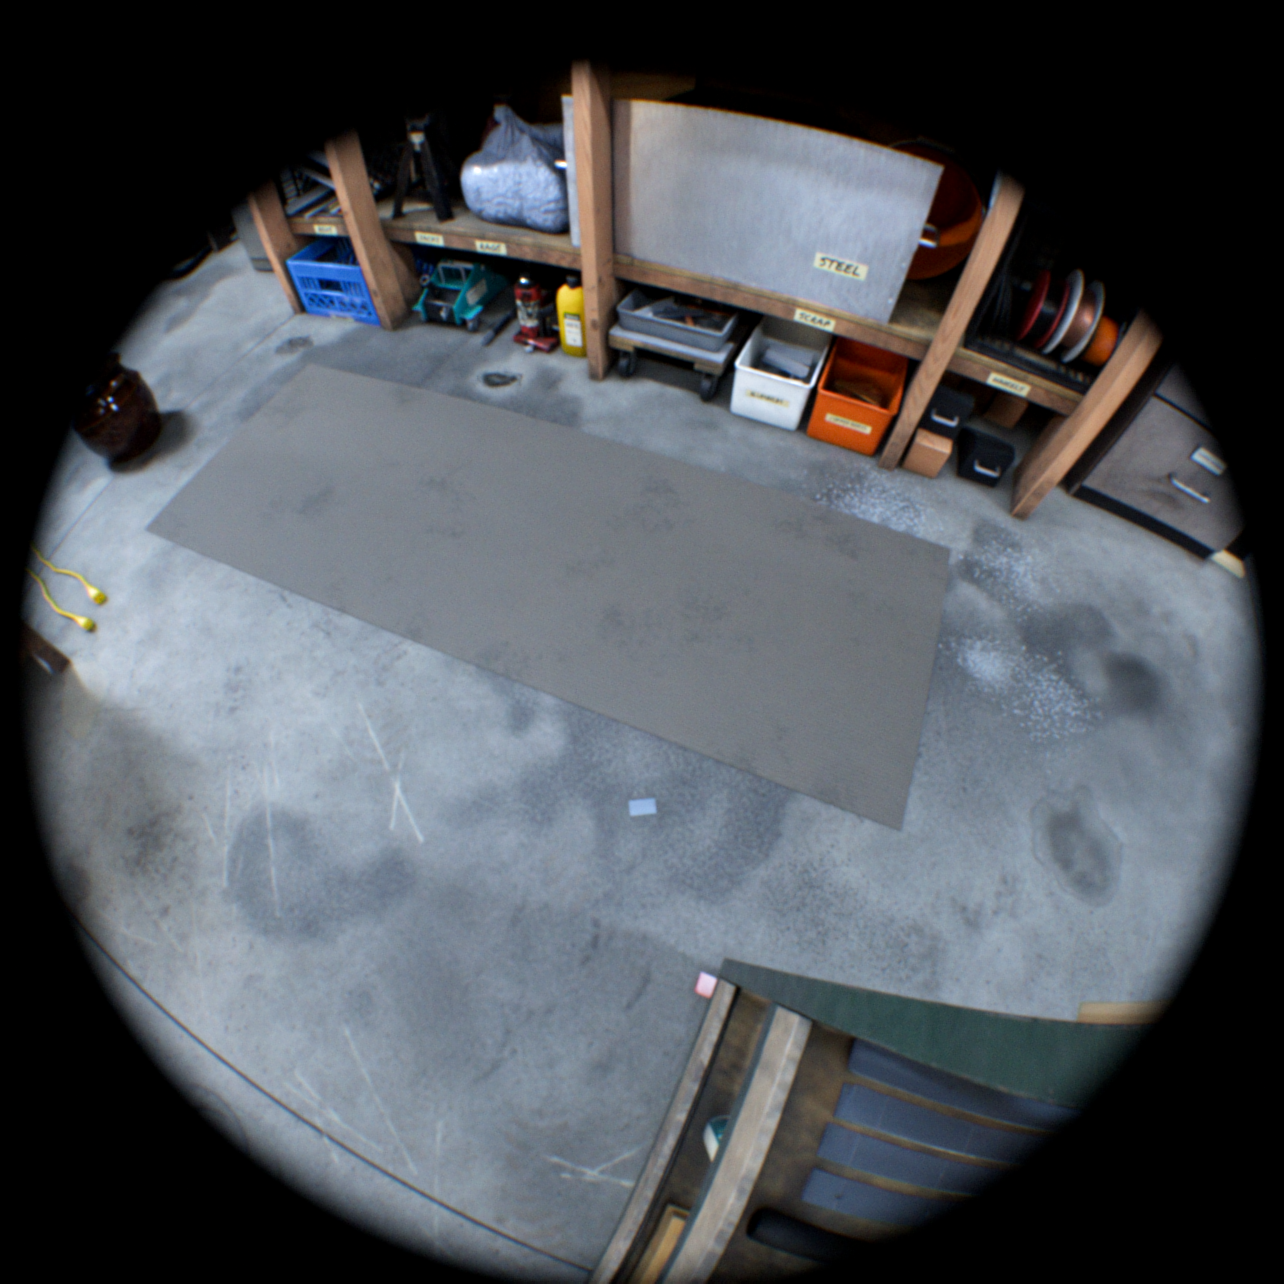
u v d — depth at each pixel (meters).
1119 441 1.102
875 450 1.302
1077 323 0.944
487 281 1.531
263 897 0.841
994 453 1.208
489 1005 0.786
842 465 1.302
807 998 0.350
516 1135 0.707
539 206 1.167
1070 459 1.062
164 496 1.241
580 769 0.953
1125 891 0.862
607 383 1.423
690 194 1.018
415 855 0.882
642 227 1.116
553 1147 0.702
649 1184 0.521
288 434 1.329
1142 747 0.986
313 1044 0.747
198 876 0.849
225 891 0.842
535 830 0.905
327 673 1.027
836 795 0.938
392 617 1.081
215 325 1.607
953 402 1.153
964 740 0.989
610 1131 0.714
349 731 0.976
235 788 0.921
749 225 1.030
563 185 1.135
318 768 0.943
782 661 1.053
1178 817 0.920
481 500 1.225
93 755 0.935
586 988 0.801
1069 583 1.163
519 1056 0.756
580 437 1.322
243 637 1.060
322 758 0.952
